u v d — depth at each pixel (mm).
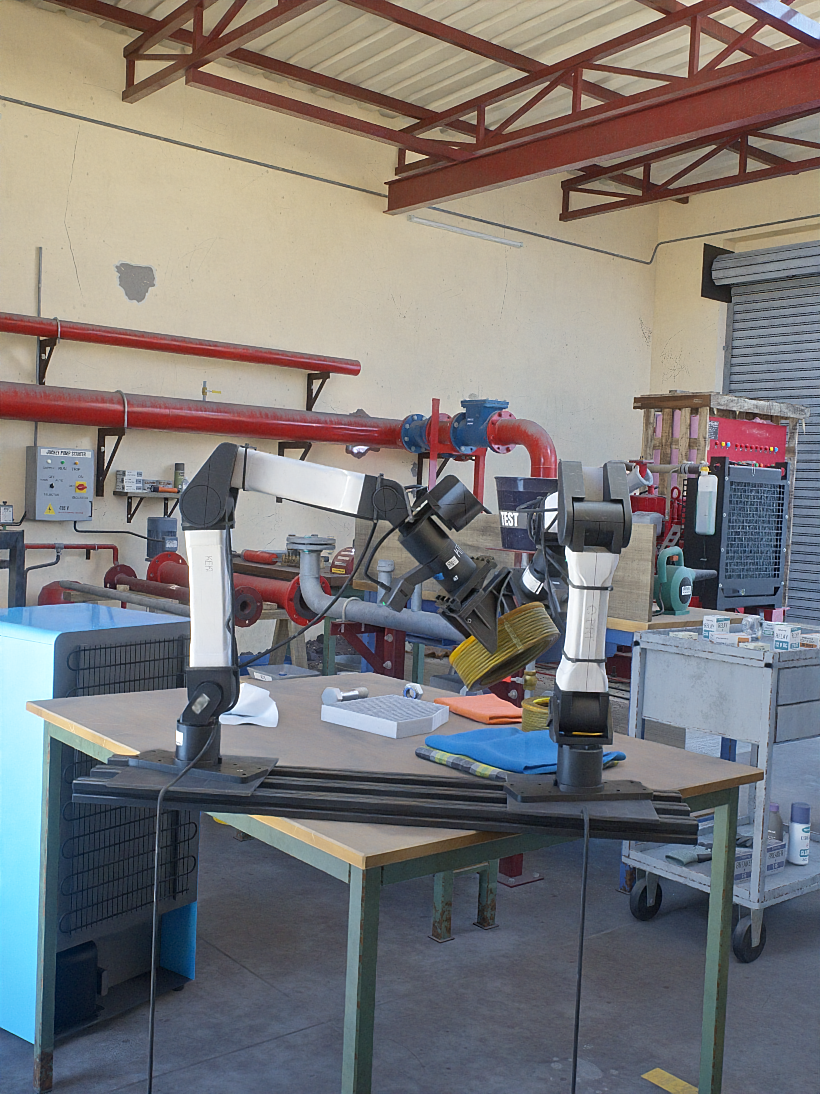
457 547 1582
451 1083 2354
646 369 10487
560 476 1556
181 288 7435
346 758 1870
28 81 6714
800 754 5670
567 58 7146
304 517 8172
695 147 8572
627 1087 2369
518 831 1493
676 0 6539
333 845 1428
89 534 7143
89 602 4994
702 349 10080
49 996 2237
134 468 7307
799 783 5068
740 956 3017
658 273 10458
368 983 1437
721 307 9964
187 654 2637
